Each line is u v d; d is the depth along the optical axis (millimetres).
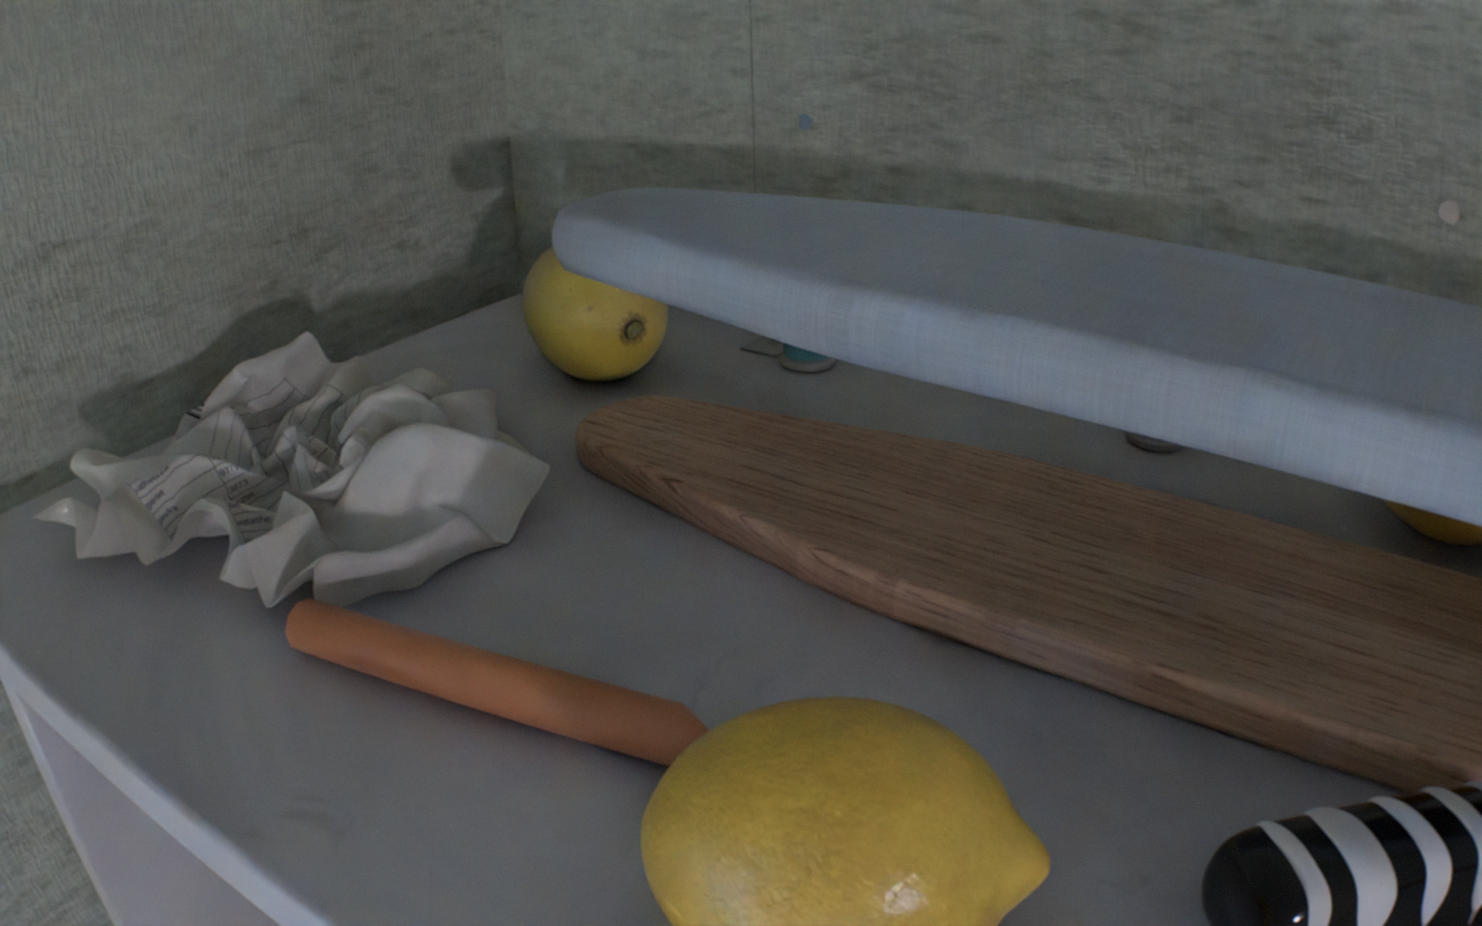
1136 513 351
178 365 501
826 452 397
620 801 261
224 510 355
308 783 265
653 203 382
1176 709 277
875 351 288
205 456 378
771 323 310
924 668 305
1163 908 222
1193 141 432
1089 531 342
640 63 572
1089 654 288
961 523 349
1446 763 235
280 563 330
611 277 362
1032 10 448
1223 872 209
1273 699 262
